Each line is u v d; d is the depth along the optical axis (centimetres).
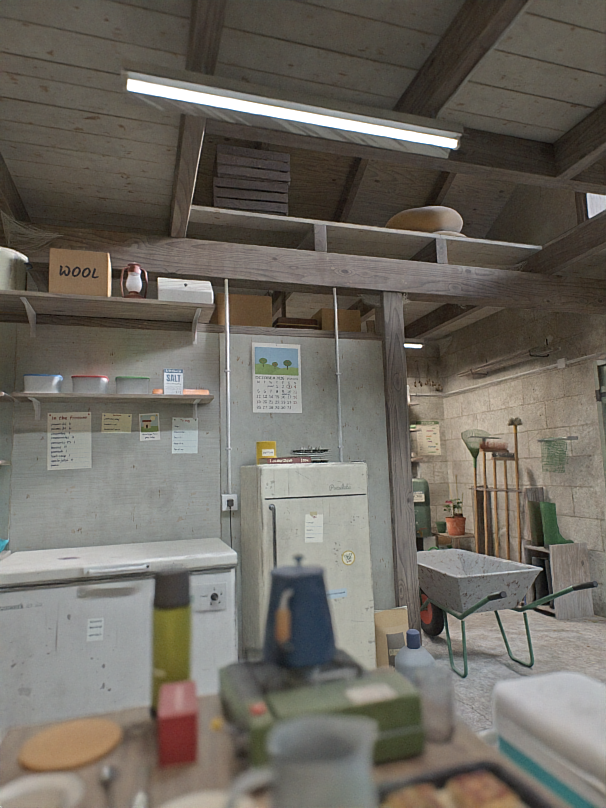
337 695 82.0
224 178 361.3
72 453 272.4
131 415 283.8
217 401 298.8
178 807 68.3
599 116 227.0
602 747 83.6
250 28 182.3
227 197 388.8
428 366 623.2
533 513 432.8
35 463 267.1
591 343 419.0
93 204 295.9
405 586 313.8
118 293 442.0
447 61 184.0
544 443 466.6
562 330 447.8
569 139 242.6
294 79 206.3
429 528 553.4
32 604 204.4
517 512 464.3
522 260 396.4
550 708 97.0
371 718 79.2
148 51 190.8
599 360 411.4
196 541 267.8
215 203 357.4
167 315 286.0
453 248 371.0
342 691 83.4
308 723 60.7
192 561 223.5
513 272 367.5
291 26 182.0
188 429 291.7
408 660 259.1
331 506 252.4
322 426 315.8
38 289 389.6
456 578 295.2
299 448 309.7
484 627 389.2
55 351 276.8
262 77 204.8
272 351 312.2
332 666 102.7
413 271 343.2
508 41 191.6
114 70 199.3
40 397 254.2
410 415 607.7
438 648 347.5
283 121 186.1
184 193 253.0
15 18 176.1
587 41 193.1
